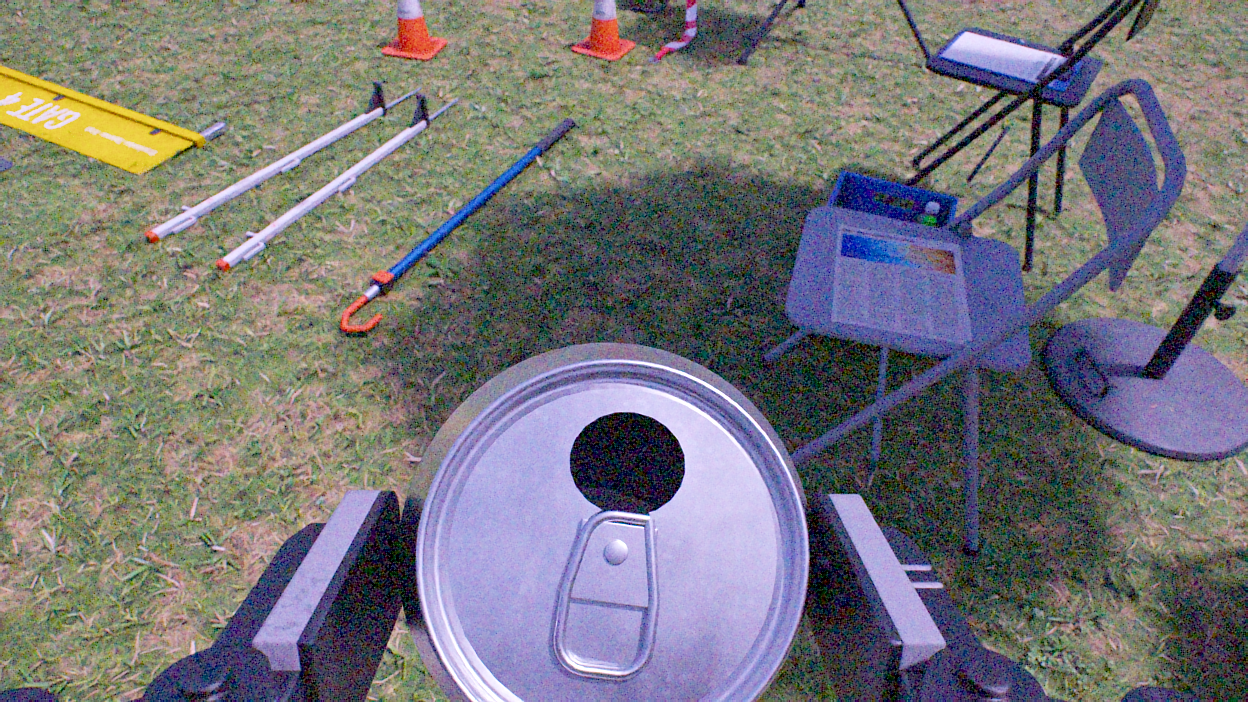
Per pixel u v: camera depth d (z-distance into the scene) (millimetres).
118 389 1653
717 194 2316
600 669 105
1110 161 1173
